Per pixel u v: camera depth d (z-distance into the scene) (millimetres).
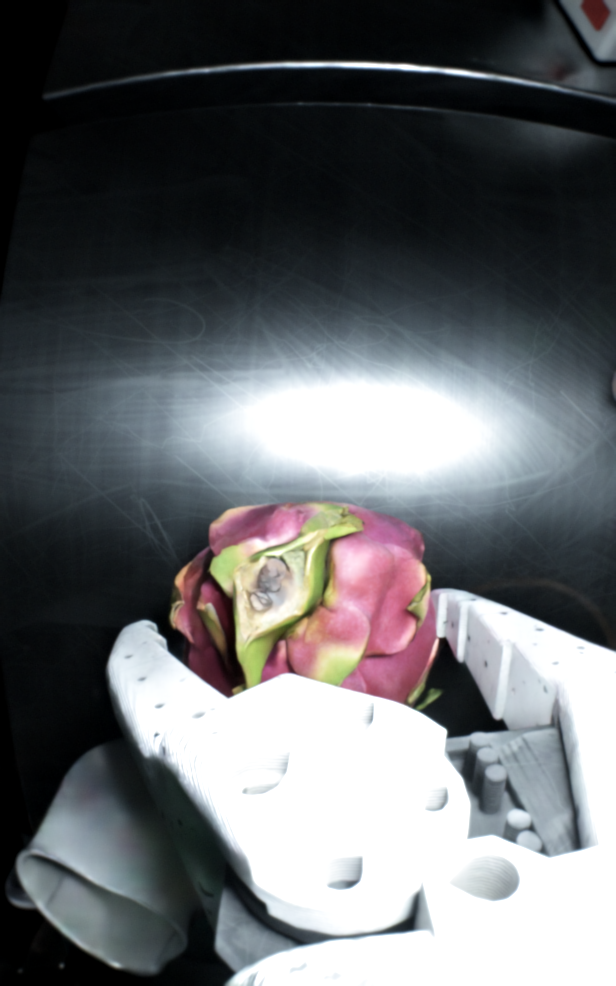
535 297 161
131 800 135
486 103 169
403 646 90
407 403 168
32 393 179
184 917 108
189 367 173
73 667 190
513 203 157
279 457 174
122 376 175
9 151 1049
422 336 166
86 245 171
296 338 169
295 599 72
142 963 117
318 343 169
